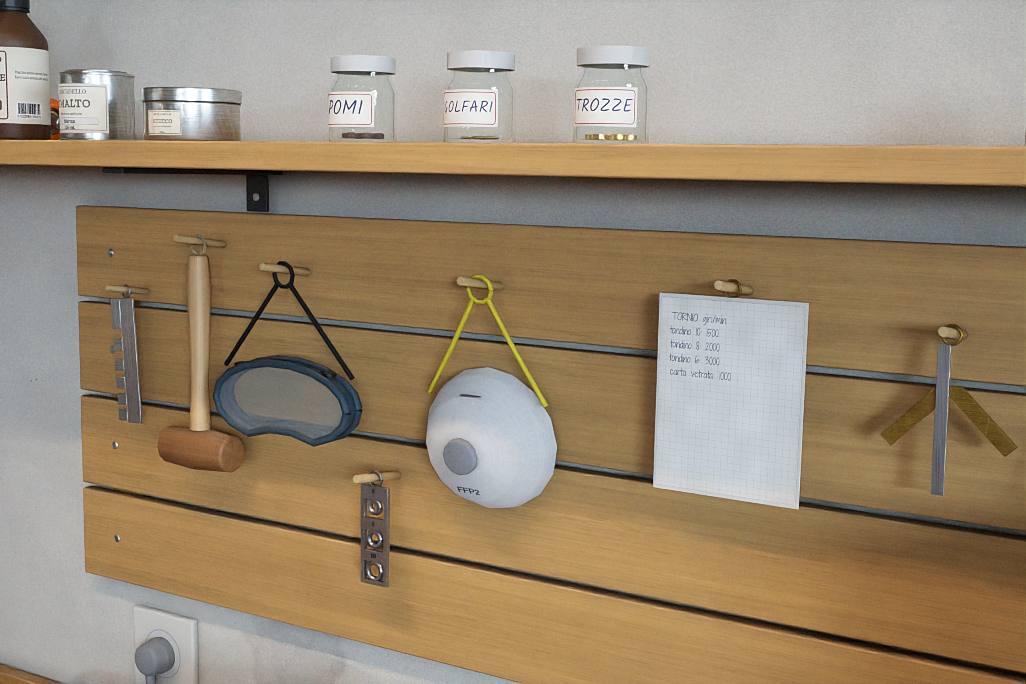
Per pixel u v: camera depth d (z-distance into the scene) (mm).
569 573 1025
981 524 856
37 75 1119
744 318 890
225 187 1198
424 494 1091
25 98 1113
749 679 954
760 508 935
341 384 1089
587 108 802
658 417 932
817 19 897
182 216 1203
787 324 875
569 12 995
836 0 889
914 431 872
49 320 1344
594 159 753
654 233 956
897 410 876
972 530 865
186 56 1206
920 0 860
